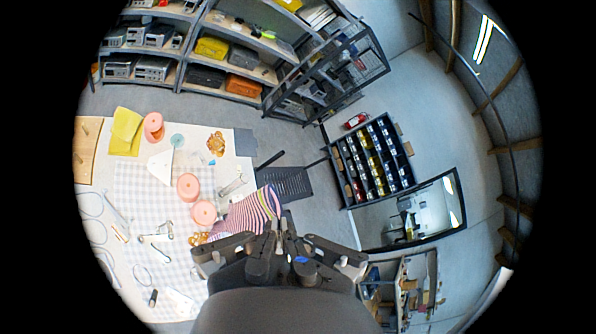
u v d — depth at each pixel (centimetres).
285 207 168.6
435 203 510.6
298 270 6.0
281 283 5.5
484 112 92.7
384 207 441.1
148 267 13.0
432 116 169.5
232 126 158.0
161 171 29.5
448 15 52.5
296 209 179.3
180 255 23.9
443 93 151.9
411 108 193.4
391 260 186.3
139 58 53.5
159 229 22.0
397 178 202.0
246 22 103.7
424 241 159.7
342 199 266.0
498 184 78.0
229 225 27.0
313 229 184.1
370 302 154.6
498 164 81.1
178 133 38.1
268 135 196.8
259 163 168.0
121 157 17.8
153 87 84.2
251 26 100.2
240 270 5.9
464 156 131.6
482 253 69.3
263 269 5.7
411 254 167.0
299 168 144.9
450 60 109.6
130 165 20.5
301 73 165.9
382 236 345.6
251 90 169.0
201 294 20.9
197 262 5.6
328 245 9.9
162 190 28.2
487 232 76.2
